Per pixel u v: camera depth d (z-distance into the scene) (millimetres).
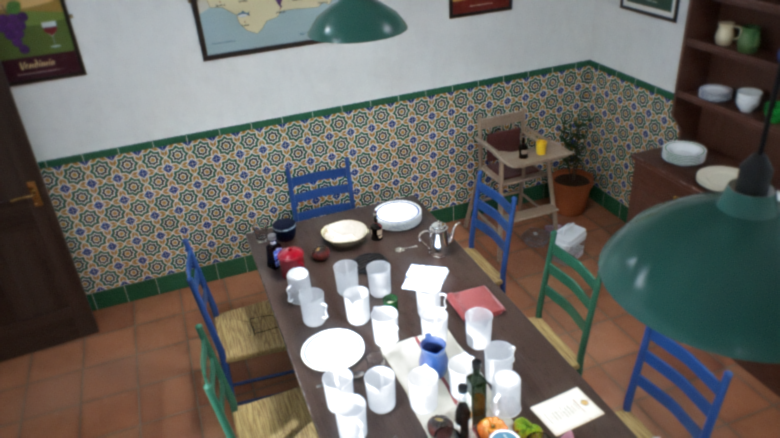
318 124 4277
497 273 3608
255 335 3271
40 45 3501
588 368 3557
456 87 4509
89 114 3755
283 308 2952
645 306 896
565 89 4853
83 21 3530
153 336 4032
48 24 3470
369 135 4446
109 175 3943
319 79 4151
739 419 3189
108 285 4263
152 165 4009
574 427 2256
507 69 4609
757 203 876
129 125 3862
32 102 3621
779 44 3294
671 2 3938
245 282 4483
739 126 3644
